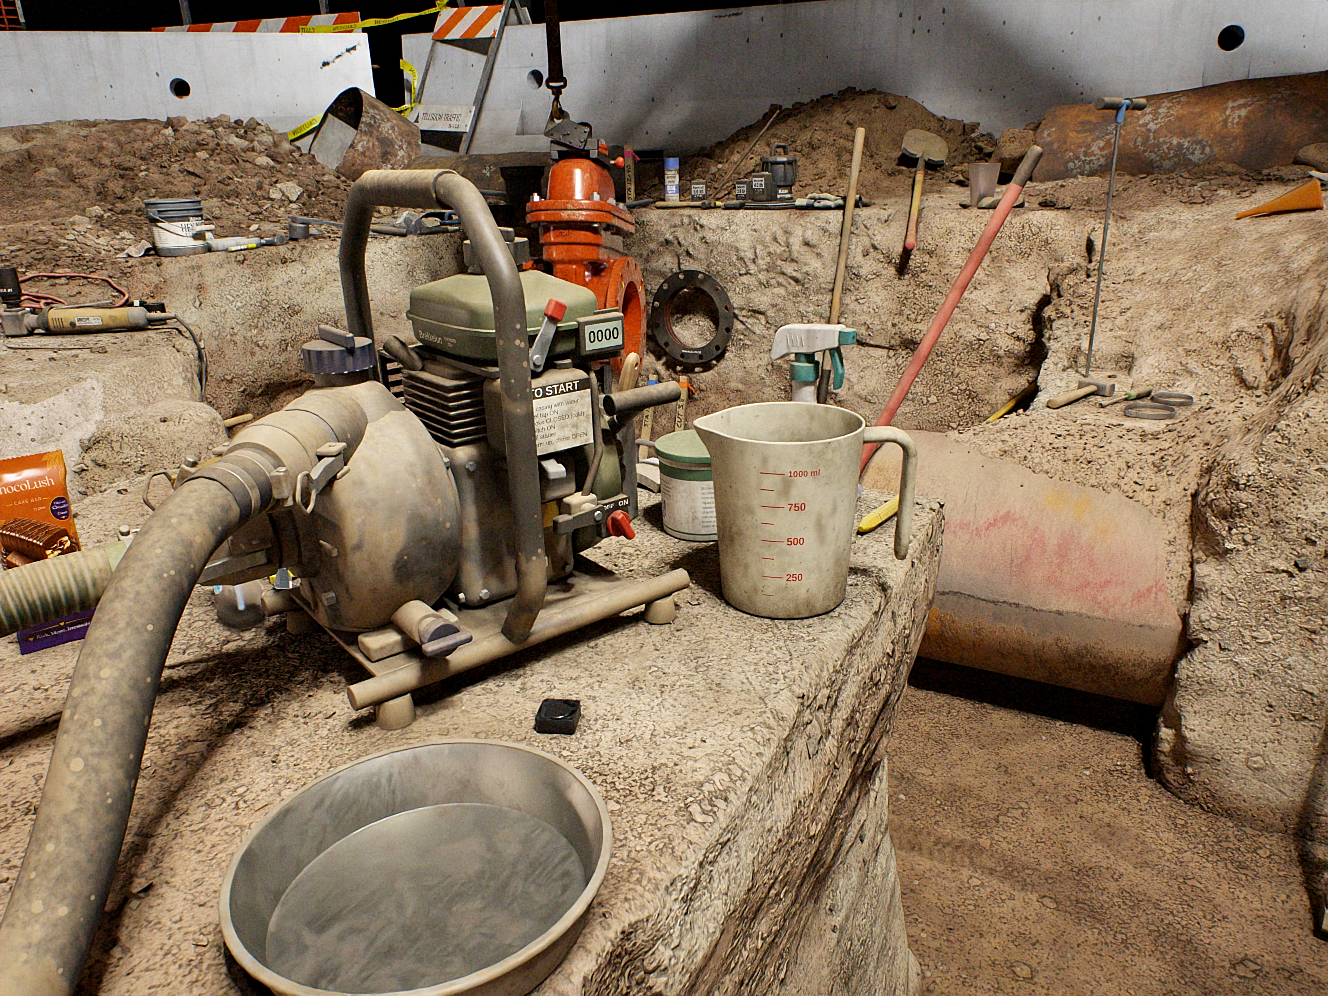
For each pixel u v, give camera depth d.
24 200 4.184
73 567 0.732
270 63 5.948
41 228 3.526
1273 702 1.995
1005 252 3.663
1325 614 1.913
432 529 0.814
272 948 0.586
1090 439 2.376
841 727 0.941
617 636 0.961
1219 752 2.063
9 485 0.913
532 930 0.594
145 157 4.450
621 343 0.884
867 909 1.274
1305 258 2.751
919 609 1.193
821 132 4.785
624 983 0.621
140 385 2.190
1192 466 2.158
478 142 6.086
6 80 5.552
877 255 3.884
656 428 4.496
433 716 0.833
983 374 3.782
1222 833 2.060
